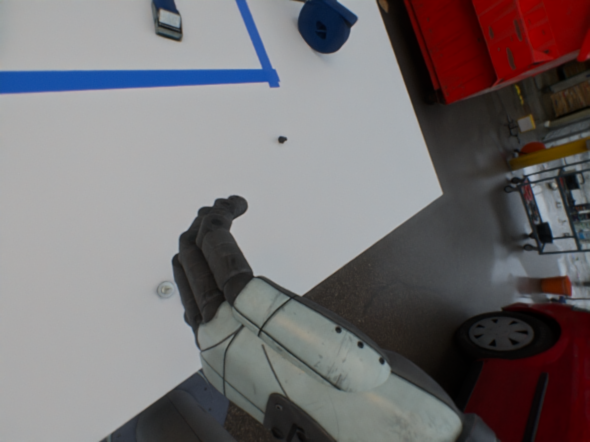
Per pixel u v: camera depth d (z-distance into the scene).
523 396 1.468
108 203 0.263
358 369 0.096
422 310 1.972
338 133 0.483
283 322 0.102
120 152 0.276
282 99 0.417
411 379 0.098
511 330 1.943
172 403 0.754
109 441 0.770
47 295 0.227
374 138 0.546
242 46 0.389
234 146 0.355
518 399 1.465
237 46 0.384
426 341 1.939
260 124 0.385
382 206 0.525
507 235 3.299
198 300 0.128
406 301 1.876
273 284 0.112
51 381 0.220
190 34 0.344
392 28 2.412
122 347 0.251
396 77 0.641
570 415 1.291
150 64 0.308
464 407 1.556
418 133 0.660
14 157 0.229
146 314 0.266
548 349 1.654
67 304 0.233
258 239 0.353
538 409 1.370
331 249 0.427
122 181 0.273
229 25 0.381
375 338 1.632
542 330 1.847
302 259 0.390
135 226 0.273
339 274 1.543
